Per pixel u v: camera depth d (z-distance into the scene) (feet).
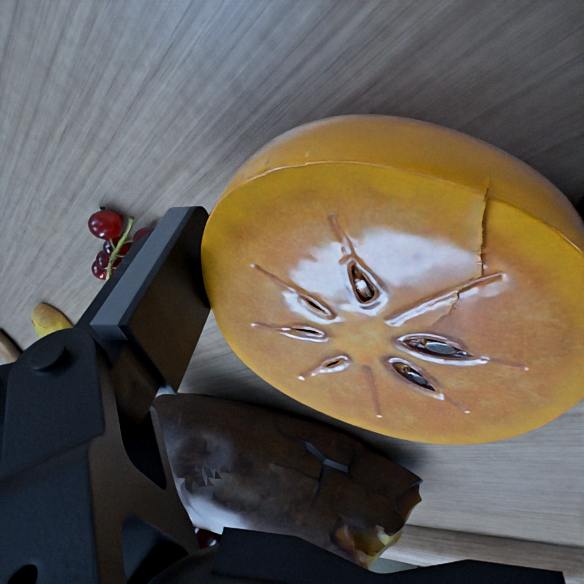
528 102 0.226
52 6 0.287
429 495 0.677
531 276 0.176
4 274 0.653
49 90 0.343
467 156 0.170
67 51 0.309
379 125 0.184
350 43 0.236
